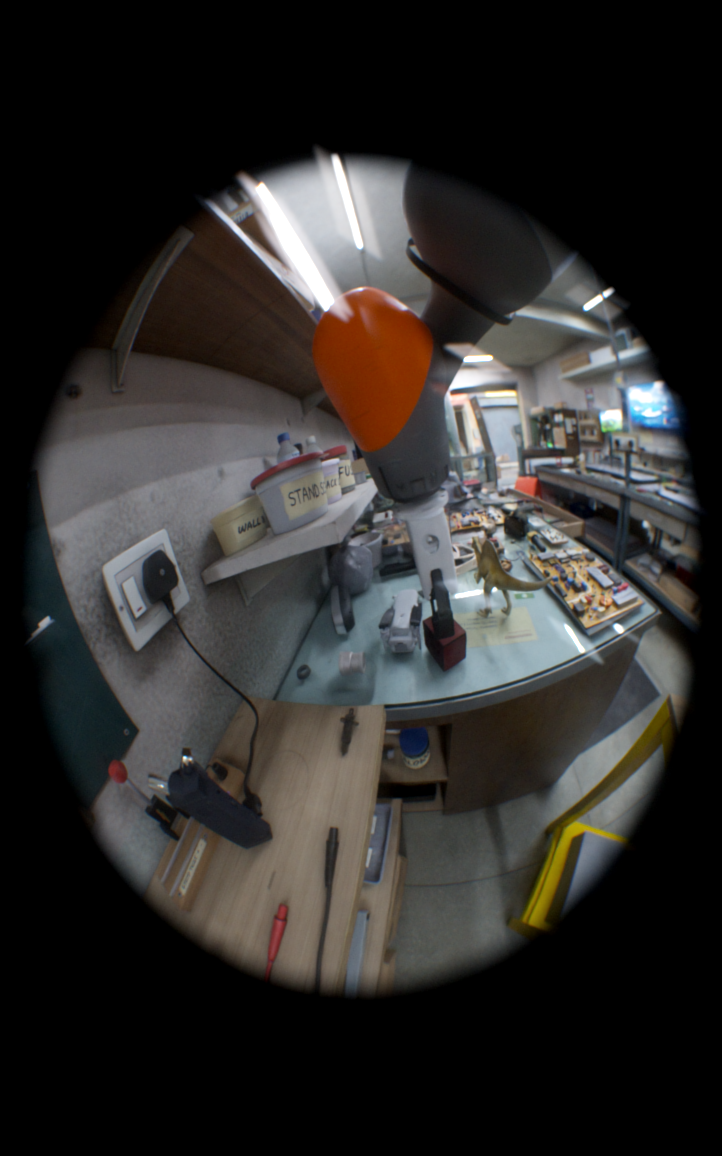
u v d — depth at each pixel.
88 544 0.098
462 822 0.555
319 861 0.114
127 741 0.105
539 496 1.654
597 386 1.478
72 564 0.076
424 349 0.140
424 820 0.625
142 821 0.078
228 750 0.233
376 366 0.142
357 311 0.116
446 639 0.329
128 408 0.128
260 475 0.226
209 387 0.281
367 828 0.139
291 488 0.239
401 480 0.207
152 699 0.161
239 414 0.378
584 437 2.260
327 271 1.016
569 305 0.802
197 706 0.229
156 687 0.172
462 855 0.439
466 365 3.779
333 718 0.260
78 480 0.076
